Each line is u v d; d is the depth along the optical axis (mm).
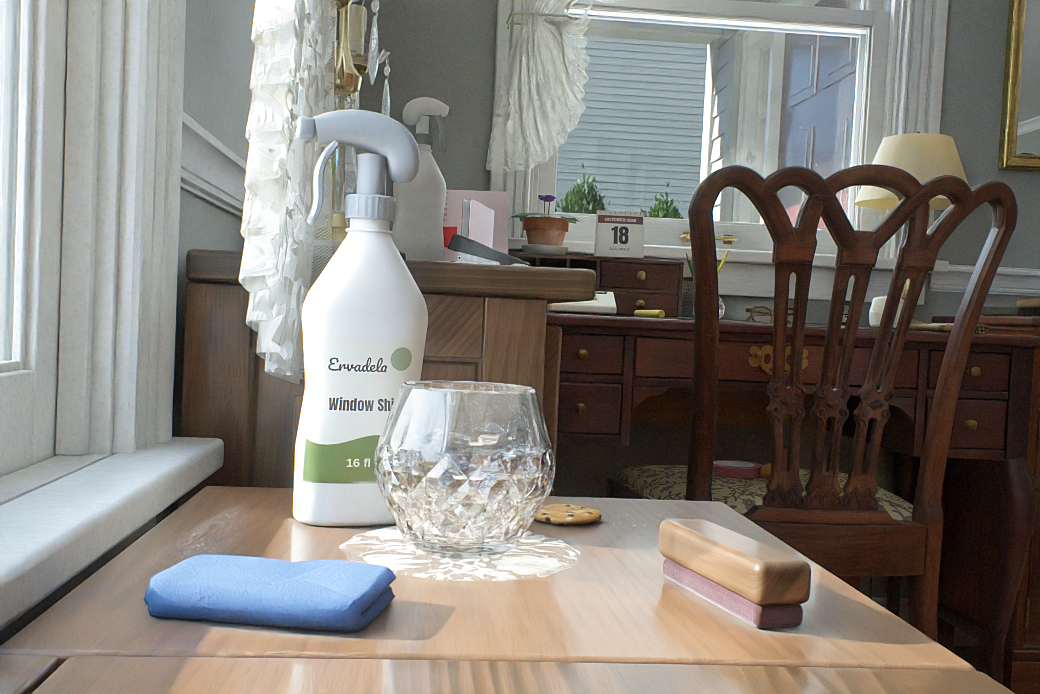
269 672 417
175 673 411
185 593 474
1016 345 1965
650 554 658
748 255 2395
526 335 982
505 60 2368
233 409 960
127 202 809
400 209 1573
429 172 1581
